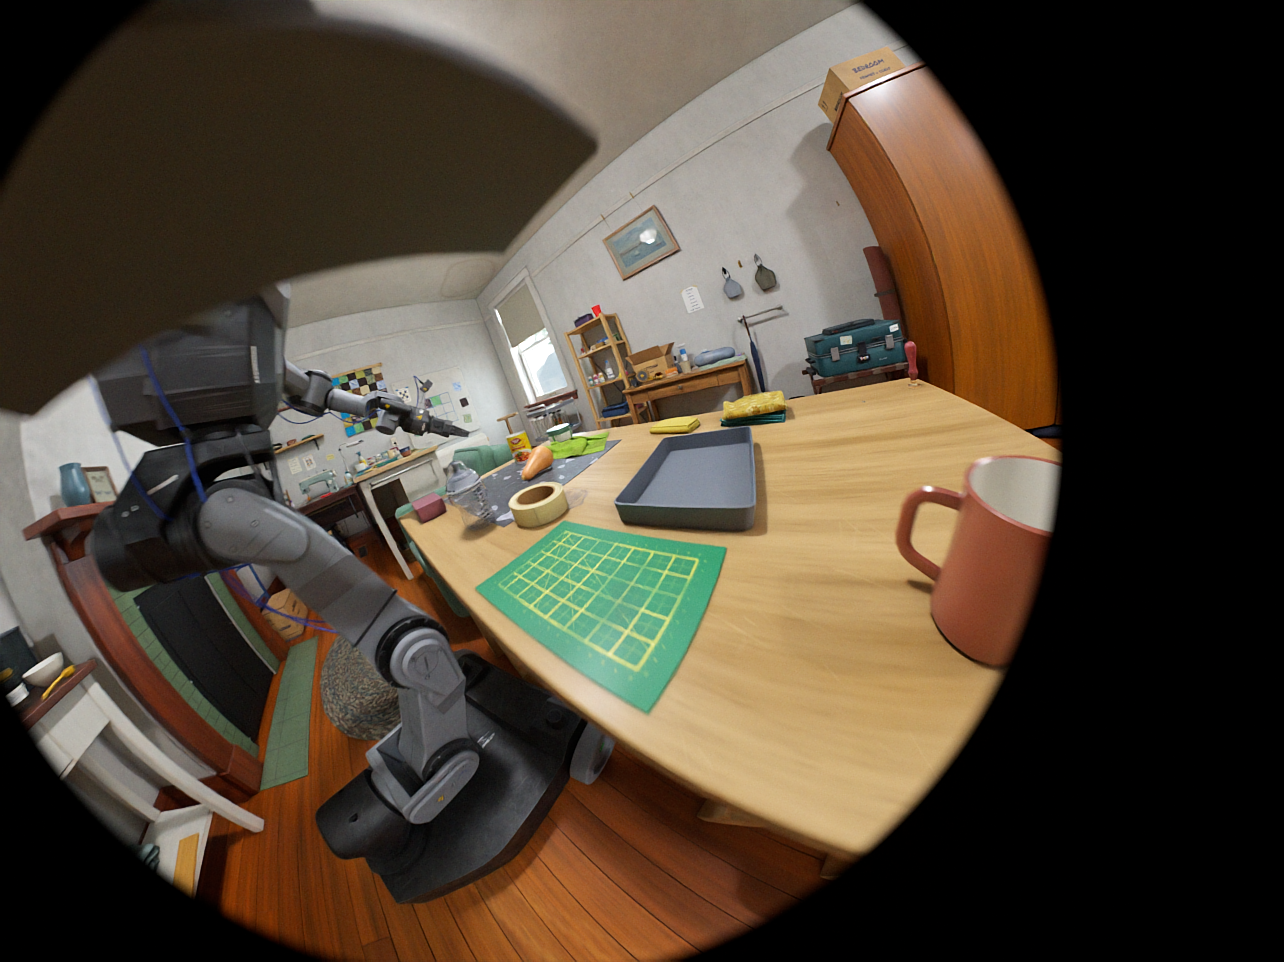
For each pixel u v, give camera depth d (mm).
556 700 416
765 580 120
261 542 202
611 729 82
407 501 1806
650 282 1812
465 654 653
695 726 60
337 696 625
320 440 2486
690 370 1505
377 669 266
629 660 125
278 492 258
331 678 729
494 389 3868
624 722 83
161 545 119
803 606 79
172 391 141
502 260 2954
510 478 725
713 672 85
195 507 164
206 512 161
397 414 718
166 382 134
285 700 555
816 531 118
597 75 614
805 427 255
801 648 58
